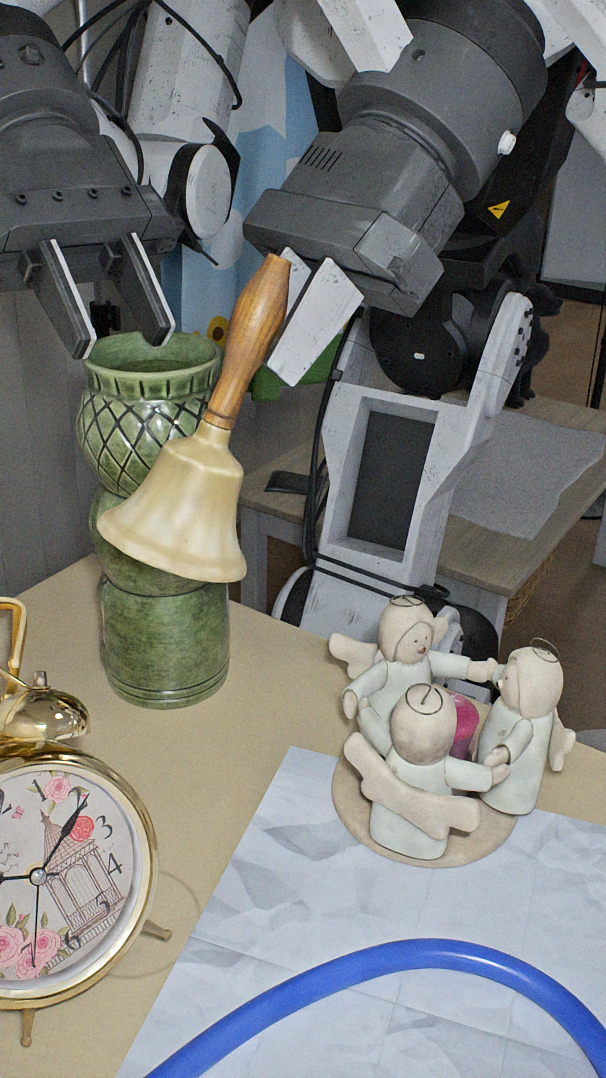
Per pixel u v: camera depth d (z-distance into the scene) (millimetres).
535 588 2173
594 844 507
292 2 731
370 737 487
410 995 423
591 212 2073
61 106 505
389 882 481
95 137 515
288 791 536
